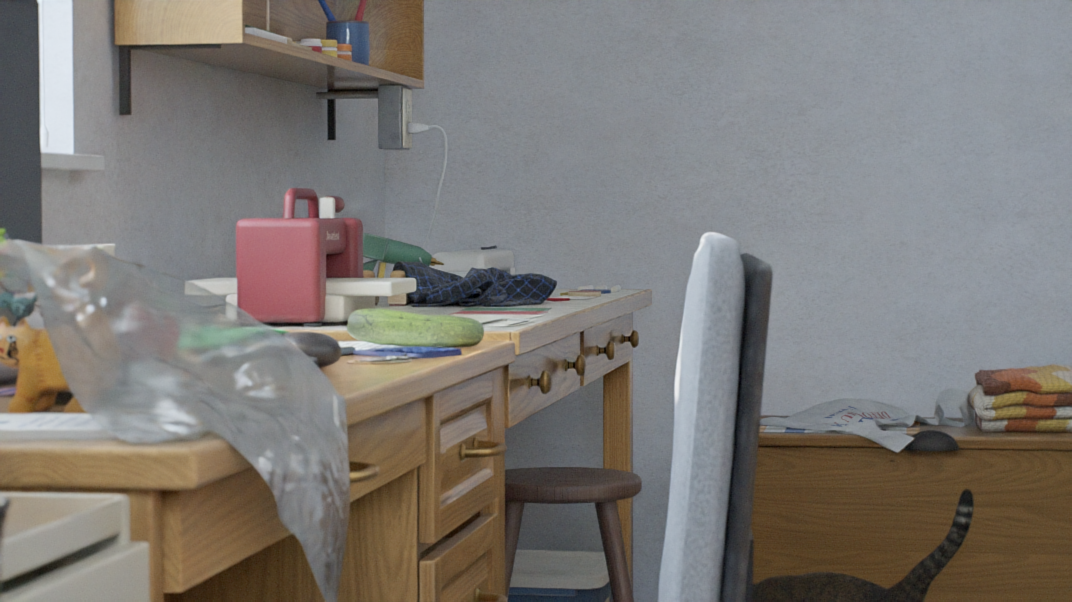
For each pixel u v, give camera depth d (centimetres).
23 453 162.0
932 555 396.9
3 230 199.0
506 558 386.4
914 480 436.9
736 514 187.3
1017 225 475.3
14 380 221.2
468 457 267.0
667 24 485.6
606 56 488.1
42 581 139.3
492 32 491.9
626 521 447.7
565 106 489.9
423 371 237.8
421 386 235.2
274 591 254.9
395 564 252.5
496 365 278.9
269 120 405.9
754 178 483.9
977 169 476.2
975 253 476.9
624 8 487.0
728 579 187.7
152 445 162.5
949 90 476.5
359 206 473.7
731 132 484.3
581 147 489.7
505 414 305.6
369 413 212.2
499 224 493.3
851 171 480.5
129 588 152.1
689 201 486.3
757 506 442.1
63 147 309.8
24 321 185.8
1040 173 474.1
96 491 163.3
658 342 488.6
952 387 478.7
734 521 187.4
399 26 440.1
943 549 395.4
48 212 300.7
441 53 493.9
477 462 280.0
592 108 489.0
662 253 487.7
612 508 387.8
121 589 150.5
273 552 254.7
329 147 448.7
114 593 149.2
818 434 438.9
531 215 492.0
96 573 145.8
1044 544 433.4
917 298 479.2
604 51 488.1
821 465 439.7
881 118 479.0
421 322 275.7
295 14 412.3
